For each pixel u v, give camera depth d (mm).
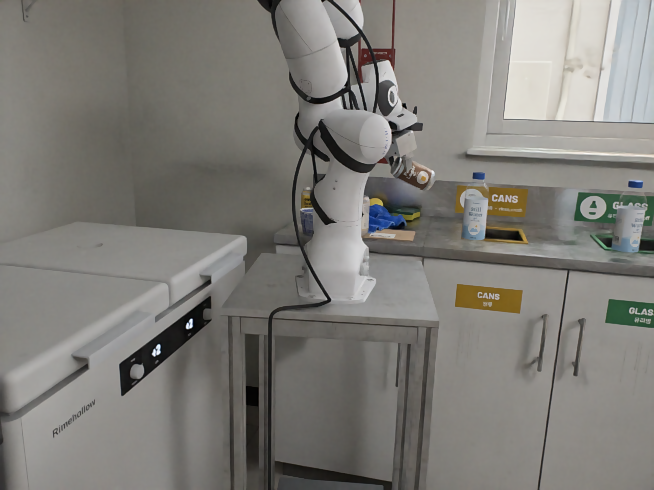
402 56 1918
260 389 1547
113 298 1092
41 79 1743
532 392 1599
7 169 1641
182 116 2163
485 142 1986
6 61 1606
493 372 1613
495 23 1888
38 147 1753
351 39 1228
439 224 1861
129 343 1077
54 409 883
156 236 1592
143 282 1191
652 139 1907
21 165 1692
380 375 1701
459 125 1926
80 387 942
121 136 2175
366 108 1360
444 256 1556
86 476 980
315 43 1040
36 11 1701
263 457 1599
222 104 2113
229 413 1145
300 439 1823
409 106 1951
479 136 1985
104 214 2111
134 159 2256
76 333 929
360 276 1202
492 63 1920
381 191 2029
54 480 898
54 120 1812
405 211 1909
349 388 1737
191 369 1355
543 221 1919
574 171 1873
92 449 990
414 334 1069
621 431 1564
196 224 2258
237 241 1577
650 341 1489
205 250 1458
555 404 1591
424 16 1871
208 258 1398
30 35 1686
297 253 1672
